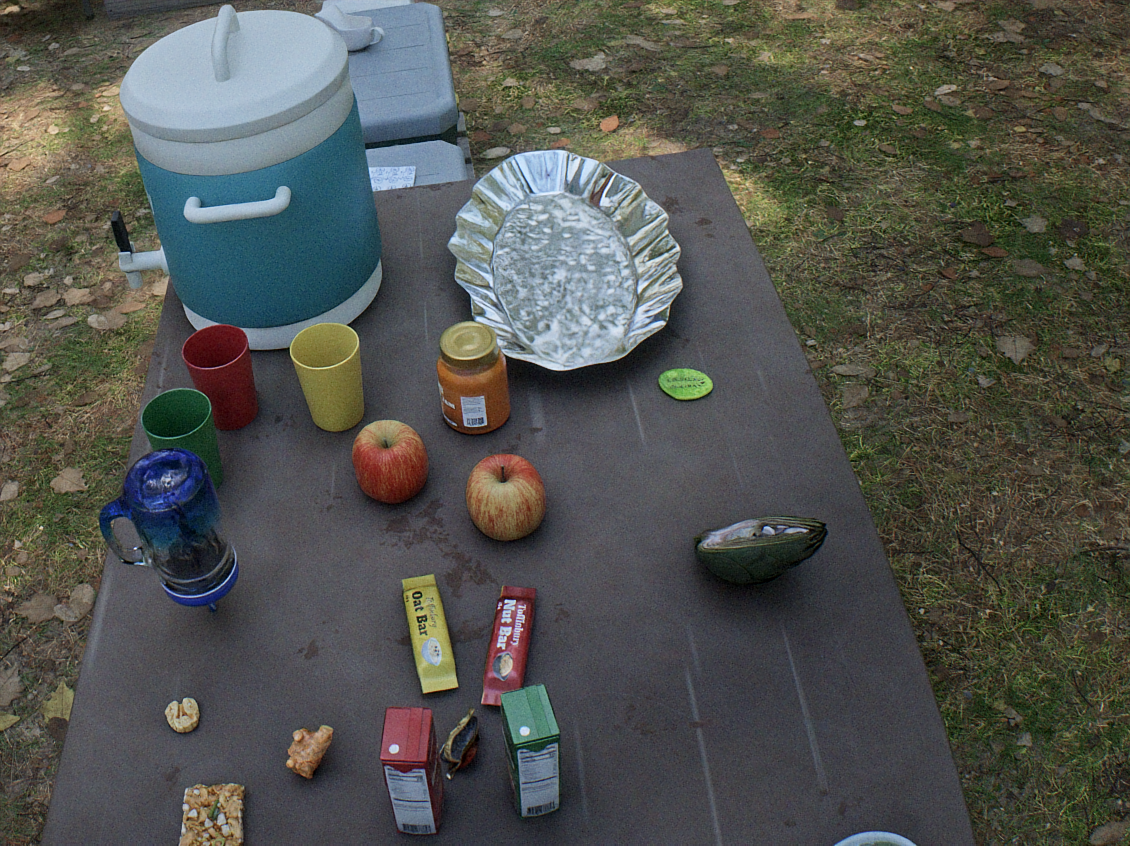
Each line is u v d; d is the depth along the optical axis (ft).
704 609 3.058
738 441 3.564
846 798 2.415
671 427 3.698
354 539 3.626
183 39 4.613
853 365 7.161
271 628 3.391
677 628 3.030
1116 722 4.348
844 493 3.256
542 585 3.291
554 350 4.160
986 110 9.142
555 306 4.369
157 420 3.980
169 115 4.147
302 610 3.425
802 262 8.182
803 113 9.845
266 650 3.323
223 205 4.215
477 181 5.239
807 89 10.151
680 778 2.626
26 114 13.349
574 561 3.336
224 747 3.056
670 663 2.938
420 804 2.599
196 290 4.522
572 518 3.482
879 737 2.529
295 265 4.326
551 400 3.952
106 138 12.416
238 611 3.476
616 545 3.345
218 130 4.065
